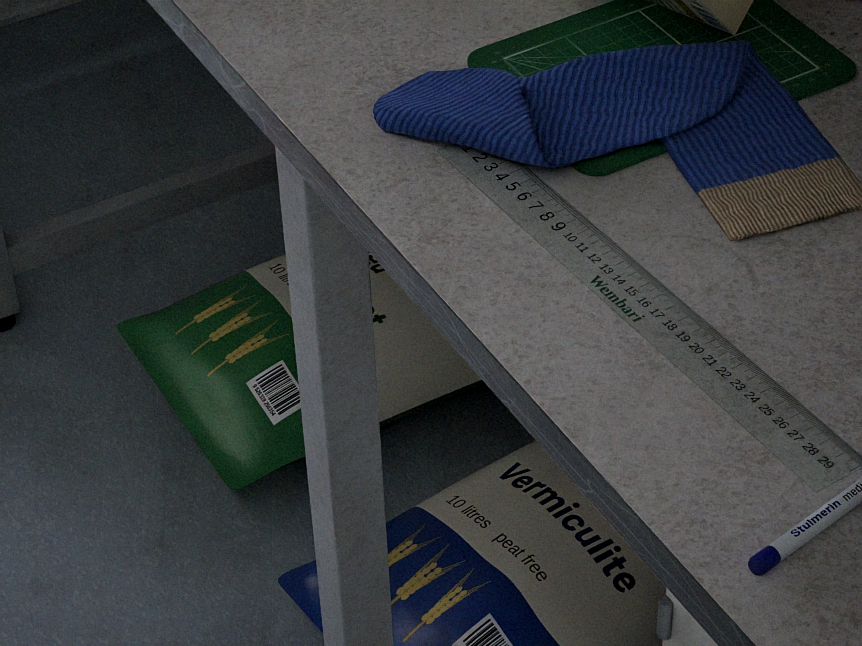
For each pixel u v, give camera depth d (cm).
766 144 105.9
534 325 96.5
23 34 265.5
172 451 218.1
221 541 208.1
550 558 189.8
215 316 219.9
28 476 215.9
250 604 201.7
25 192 253.0
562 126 107.1
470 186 104.7
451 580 190.2
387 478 214.1
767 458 89.5
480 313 97.3
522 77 110.6
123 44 274.3
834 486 88.1
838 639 81.8
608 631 186.4
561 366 94.3
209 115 264.0
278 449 207.9
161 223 247.5
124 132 261.8
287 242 125.4
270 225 246.6
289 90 111.6
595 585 189.1
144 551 207.4
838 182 103.4
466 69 111.6
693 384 93.2
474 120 105.9
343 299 126.0
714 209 102.1
